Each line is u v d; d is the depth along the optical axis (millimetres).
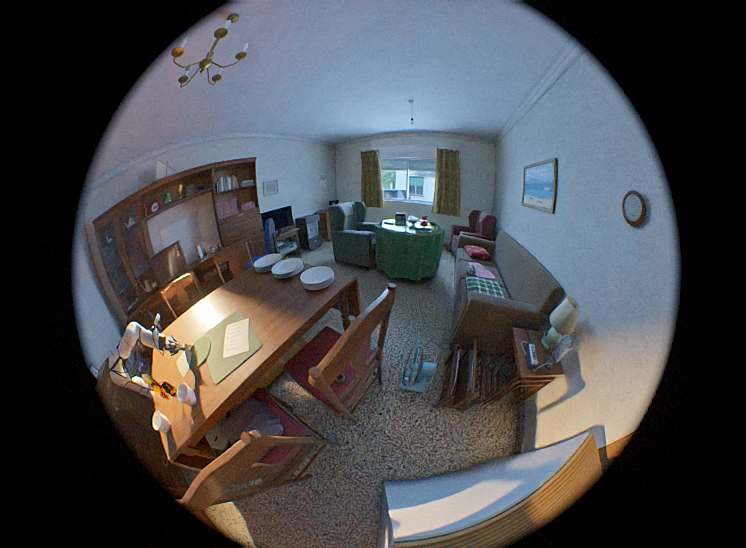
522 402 511
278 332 530
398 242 1904
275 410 416
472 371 695
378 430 651
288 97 863
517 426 371
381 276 2396
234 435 177
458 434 529
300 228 3136
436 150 2628
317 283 782
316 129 2170
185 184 737
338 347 316
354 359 426
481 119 1254
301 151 2631
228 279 1926
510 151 1326
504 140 1413
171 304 685
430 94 1017
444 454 415
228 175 1423
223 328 472
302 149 2629
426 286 2145
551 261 741
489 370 882
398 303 1849
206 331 421
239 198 1797
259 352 427
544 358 433
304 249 3480
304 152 2716
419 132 2497
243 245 1104
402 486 206
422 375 819
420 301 1868
